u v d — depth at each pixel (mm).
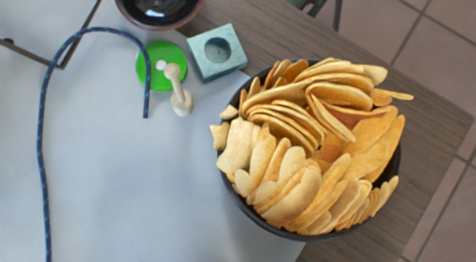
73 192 443
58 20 473
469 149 1241
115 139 454
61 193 443
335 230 405
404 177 458
